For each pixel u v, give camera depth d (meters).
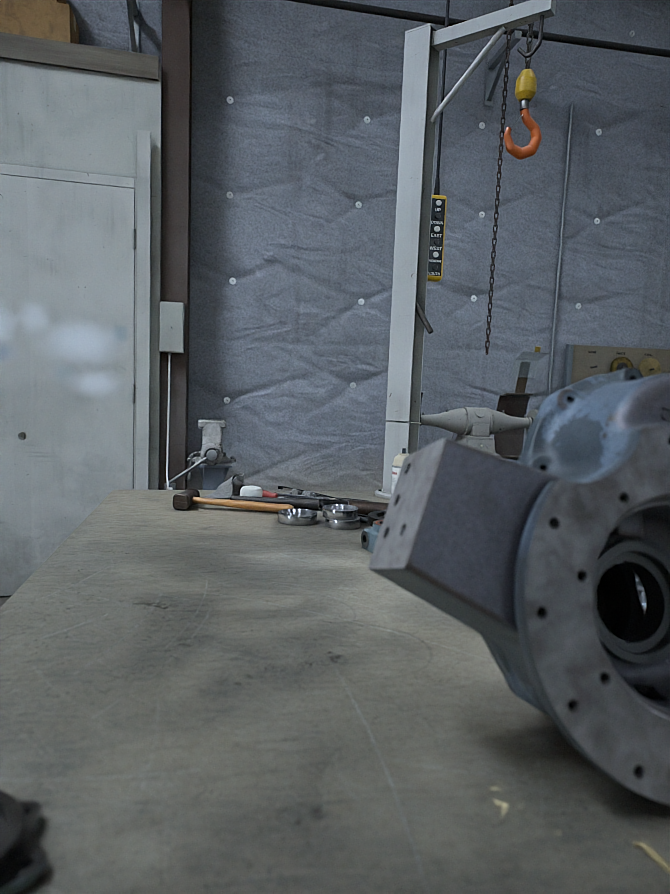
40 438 3.314
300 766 0.620
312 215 3.740
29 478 3.325
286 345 3.797
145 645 0.883
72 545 1.379
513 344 4.061
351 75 3.701
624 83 4.015
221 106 3.605
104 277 3.290
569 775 0.626
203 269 3.664
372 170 3.784
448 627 0.993
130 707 0.718
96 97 3.207
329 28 3.651
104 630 0.929
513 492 0.623
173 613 1.005
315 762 0.628
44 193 3.197
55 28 3.181
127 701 0.731
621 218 4.112
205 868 0.490
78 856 0.498
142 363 3.320
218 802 0.564
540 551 0.586
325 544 1.471
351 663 0.851
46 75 3.156
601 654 0.582
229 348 3.730
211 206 3.643
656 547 0.712
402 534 0.631
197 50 3.533
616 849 0.530
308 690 0.772
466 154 3.880
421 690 0.784
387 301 3.886
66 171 3.205
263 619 0.994
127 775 0.598
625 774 0.567
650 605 0.730
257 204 3.684
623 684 0.583
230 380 3.756
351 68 3.697
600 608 0.802
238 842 0.518
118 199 3.263
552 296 4.088
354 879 0.485
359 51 3.710
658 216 4.160
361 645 0.910
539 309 4.073
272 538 1.507
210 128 3.590
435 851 0.517
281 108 3.646
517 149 2.289
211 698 0.744
